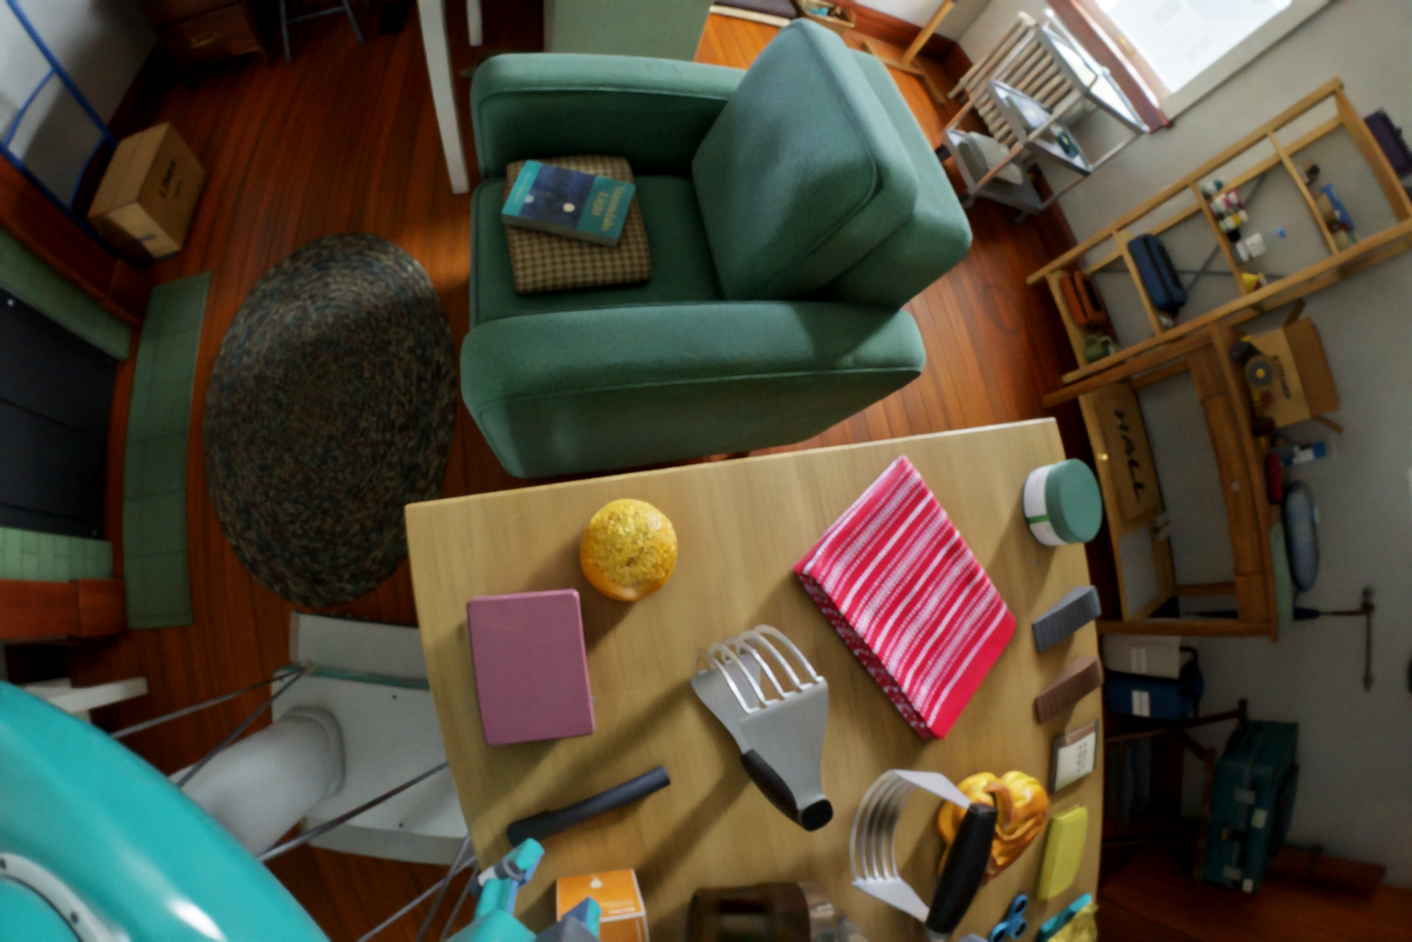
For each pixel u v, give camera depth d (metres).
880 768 0.388
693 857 0.329
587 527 0.350
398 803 0.664
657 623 0.364
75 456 0.610
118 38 0.557
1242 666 1.159
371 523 0.943
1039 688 0.458
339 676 0.696
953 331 1.542
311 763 0.554
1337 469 0.820
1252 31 0.641
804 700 0.267
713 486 0.399
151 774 0.129
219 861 0.122
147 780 0.122
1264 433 0.841
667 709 0.352
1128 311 1.580
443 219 1.128
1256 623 0.854
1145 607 1.368
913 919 0.362
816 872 0.351
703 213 0.755
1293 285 0.754
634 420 0.644
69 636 0.513
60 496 0.554
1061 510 0.442
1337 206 0.605
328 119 1.080
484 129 0.664
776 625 0.390
